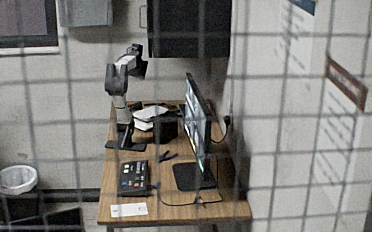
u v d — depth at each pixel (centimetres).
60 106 287.1
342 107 95.8
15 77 277.0
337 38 97.1
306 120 118.7
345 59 93.6
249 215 181.1
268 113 155.9
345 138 94.7
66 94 284.3
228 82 228.1
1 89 279.3
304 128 120.4
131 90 286.8
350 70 91.4
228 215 180.9
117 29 270.7
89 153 301.9
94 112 290.6
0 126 289.1
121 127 226.7
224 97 240.6
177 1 209.6
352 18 89.2
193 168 210.7
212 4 211.4
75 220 174.4
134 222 177.9
